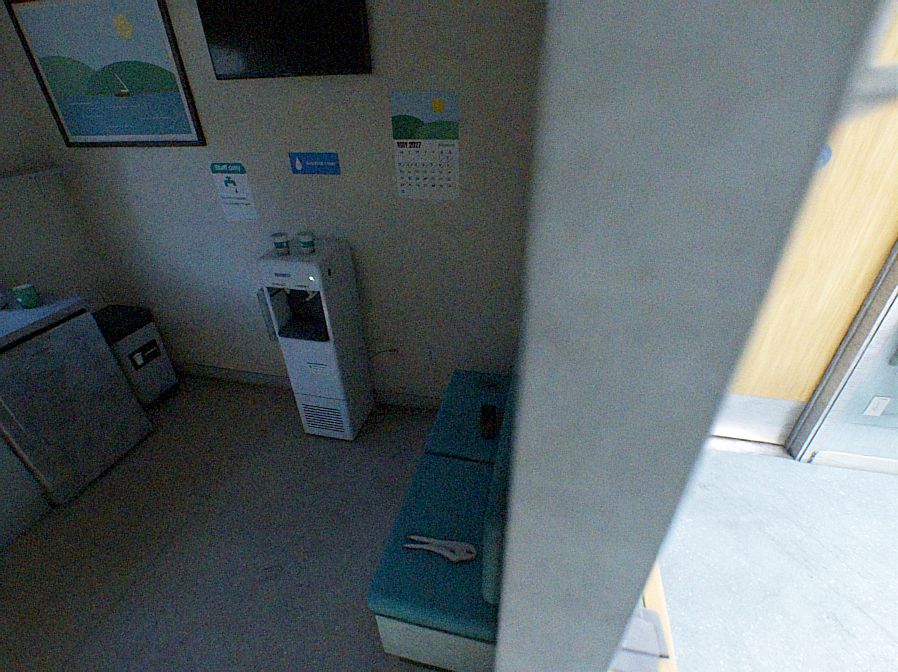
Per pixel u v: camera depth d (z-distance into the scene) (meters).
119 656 1.465
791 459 2.193
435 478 1.588
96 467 2.113
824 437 2.065
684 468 0.364
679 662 1.426
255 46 1.666
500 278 2.041
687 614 1.558
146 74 1.901
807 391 2.081
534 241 0.290
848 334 1.874
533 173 1.756
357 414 2.354
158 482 2.143
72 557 1.790
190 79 1.880
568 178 0.264
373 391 2.626
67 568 1.747
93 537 1.873
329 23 1.564
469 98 1.665
